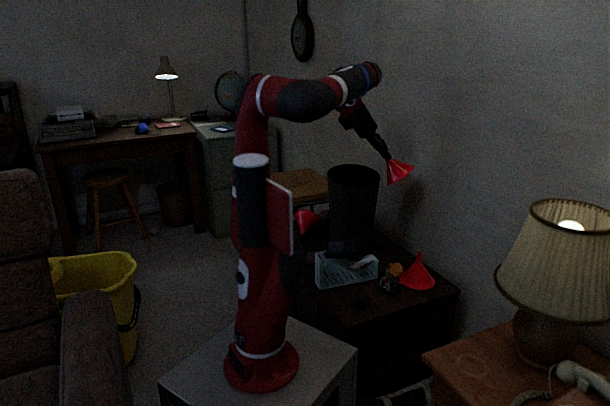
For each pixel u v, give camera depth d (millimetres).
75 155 2615
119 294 1830
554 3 1143
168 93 3173
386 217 2008
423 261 1822
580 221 1097
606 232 937
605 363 1152
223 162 2850
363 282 1558
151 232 3081
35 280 1345
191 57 3154
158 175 3349
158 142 2790
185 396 1151
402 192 1865
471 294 1607
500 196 1410
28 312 1350
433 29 1546
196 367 1242
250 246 1060
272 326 1125
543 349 1083
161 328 2194
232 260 2767
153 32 2995
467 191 1532
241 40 3260
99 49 2895
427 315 1509
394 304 1445
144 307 2349
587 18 1076
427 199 1729
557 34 1150
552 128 1210
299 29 2412
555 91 1183
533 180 1292
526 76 1253
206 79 3251
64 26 2768
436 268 1756
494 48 1333
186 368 1239
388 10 1747
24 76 2771
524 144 1298
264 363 1165
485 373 1123
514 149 1332
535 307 1007
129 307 1930
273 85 1100
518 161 1327
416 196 1786
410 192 1817
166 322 2235
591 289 962
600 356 1175
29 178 1293
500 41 1310
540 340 1082
